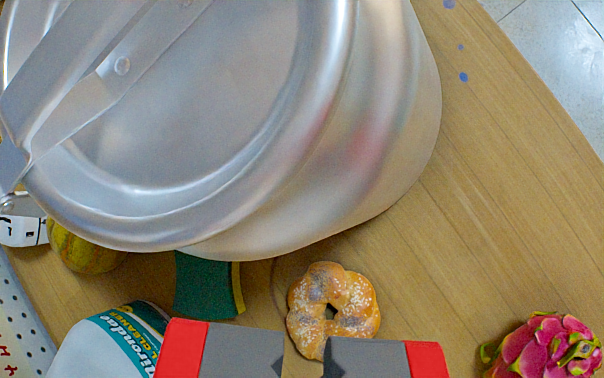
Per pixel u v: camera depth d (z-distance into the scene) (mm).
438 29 461
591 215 428
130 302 545
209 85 234
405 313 482
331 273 476
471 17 451
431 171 470
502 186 451
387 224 484
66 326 607
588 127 1222
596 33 1199
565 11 1221
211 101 233
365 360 63
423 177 472
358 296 470
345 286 474
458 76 458
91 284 590
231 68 230
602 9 1189
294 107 200
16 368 550
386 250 485
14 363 552
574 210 433
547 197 440
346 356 63
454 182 464
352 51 198
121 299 578
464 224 463
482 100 453
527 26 1254
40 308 620
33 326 615
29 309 633
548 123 436
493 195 454
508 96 446
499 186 452
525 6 1252
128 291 574
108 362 441
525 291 449
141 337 493
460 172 462
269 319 523
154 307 551
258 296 526
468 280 464
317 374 511
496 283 456
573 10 1214
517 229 449
